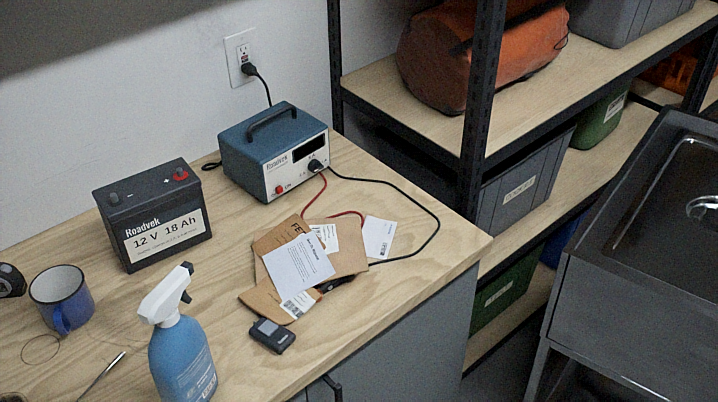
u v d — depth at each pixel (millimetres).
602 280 1245
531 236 1826
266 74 1512
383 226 1317
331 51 1598
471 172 1395
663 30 1841
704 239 1320
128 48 1250
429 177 1662
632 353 1300
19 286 1176
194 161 1489
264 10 1418
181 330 900
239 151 1324
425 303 1282
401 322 1253
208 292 1192
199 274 1226
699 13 1919
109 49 1226
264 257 1223
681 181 1459
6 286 1162
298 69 1571
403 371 1375
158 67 1314
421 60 1492
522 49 1502
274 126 1381
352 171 1454
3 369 1072
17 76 1138
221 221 1336
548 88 1616
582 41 1798
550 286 2242
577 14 1791
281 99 1582
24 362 1081
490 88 1274
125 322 1143
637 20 1731
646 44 1780
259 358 1083
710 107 2331
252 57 1454
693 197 1418
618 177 1427
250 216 1346
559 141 1749
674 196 1421
